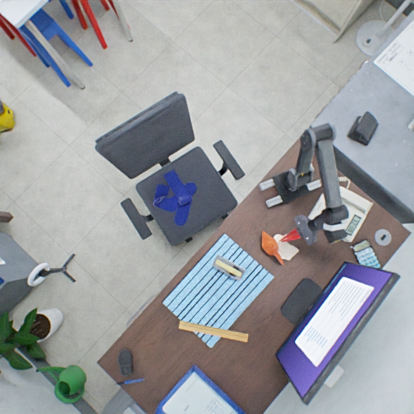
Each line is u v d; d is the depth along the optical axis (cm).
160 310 119.9
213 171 155.1
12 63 213.4
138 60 212.8
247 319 119.1
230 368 116.9
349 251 122.0
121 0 218.7
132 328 119.1
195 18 216.4
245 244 122.8
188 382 115.8
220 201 152.6
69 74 190.9
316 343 90.5
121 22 195.5
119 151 113.1
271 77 210.2
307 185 122.4
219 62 212.0
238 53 212.7
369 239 122.5
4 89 211.0
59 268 184.2
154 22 216.3
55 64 189.6
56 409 165.1
